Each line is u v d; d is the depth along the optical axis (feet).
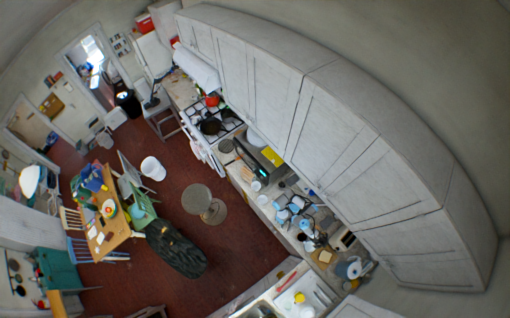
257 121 4.107
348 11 1.698
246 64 2.882
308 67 2.128
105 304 5.528
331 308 3.807
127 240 7.370
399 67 1.676
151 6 4.903
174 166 9.251
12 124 5.593
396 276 2.644
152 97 7.668
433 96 1.462
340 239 4.191
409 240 1.940
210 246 7.438
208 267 7.002
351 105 1.818
